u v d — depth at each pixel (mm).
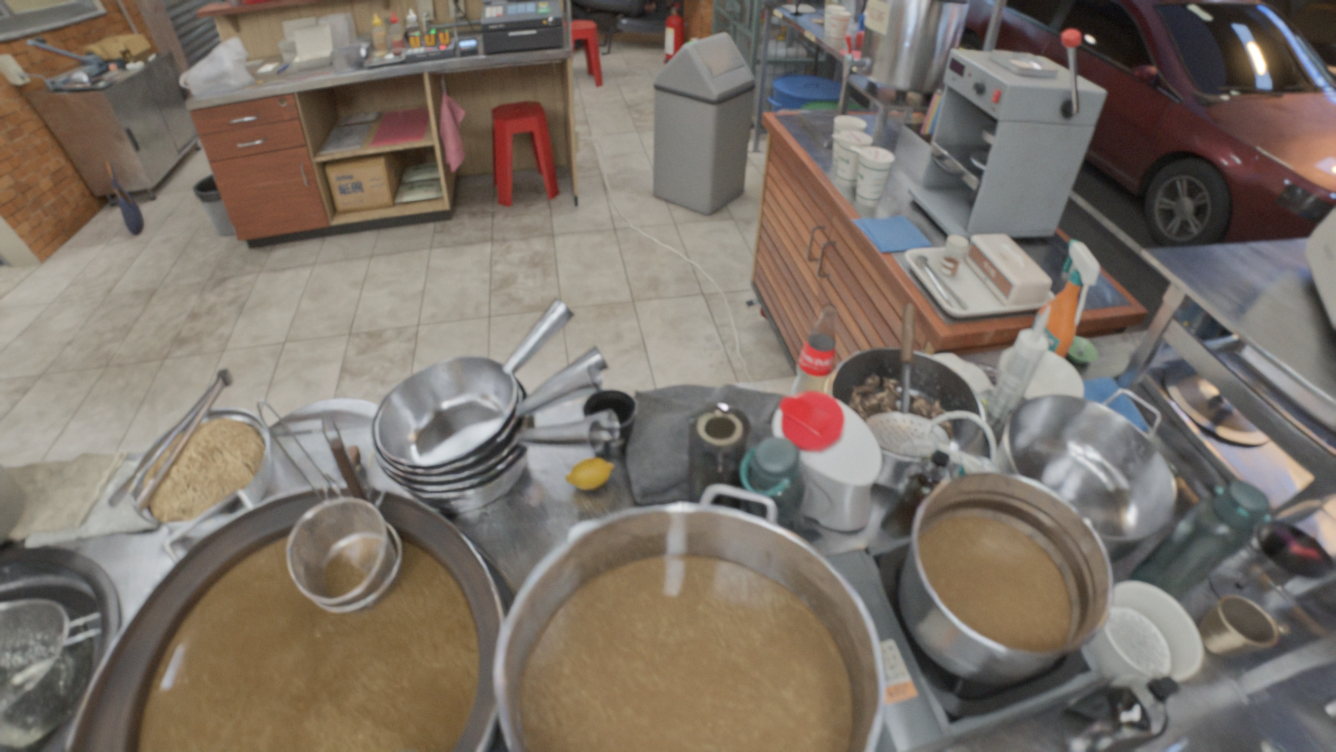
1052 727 738
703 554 780
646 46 5639
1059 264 1501
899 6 1680
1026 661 623
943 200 1644
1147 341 1124
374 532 889
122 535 902
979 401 1051
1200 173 3436
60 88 3030
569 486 1033
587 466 1003
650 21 5270
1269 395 1219
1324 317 884
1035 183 1449
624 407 1083
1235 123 3291
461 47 2680
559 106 3456
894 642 751
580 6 5177
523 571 916
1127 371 1184
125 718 651
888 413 1080
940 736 661
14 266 2955
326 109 2994
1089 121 1351
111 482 964
